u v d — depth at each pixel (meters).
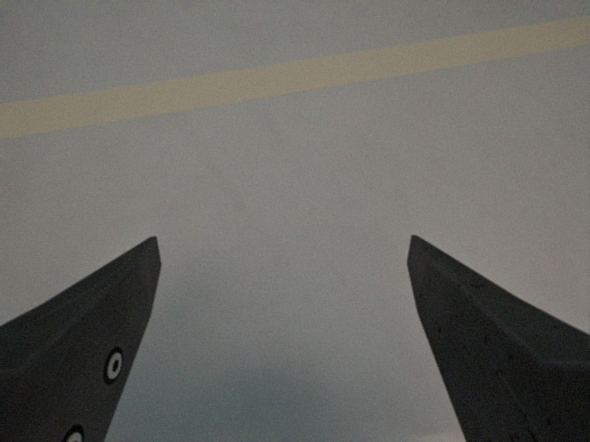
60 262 0.233
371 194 0.263
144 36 0.309
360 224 0.253
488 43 0.325
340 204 0.258
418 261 0.119
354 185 0.265
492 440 0.089
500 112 0.297
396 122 0.288
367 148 0.277
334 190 0.262
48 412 0.078
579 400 0.066
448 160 0.277
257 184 0.261
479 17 0.337
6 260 0.232
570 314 0.237
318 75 0.302
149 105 0.282
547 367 0.072
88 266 0.233
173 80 0.292
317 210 0.256
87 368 0.090
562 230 0.259
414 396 0.214
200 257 0.239
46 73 0.289
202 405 0.206
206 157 0.267
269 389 0.211
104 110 0.278
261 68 0.302
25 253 0.234
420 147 0.280
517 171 0.276
